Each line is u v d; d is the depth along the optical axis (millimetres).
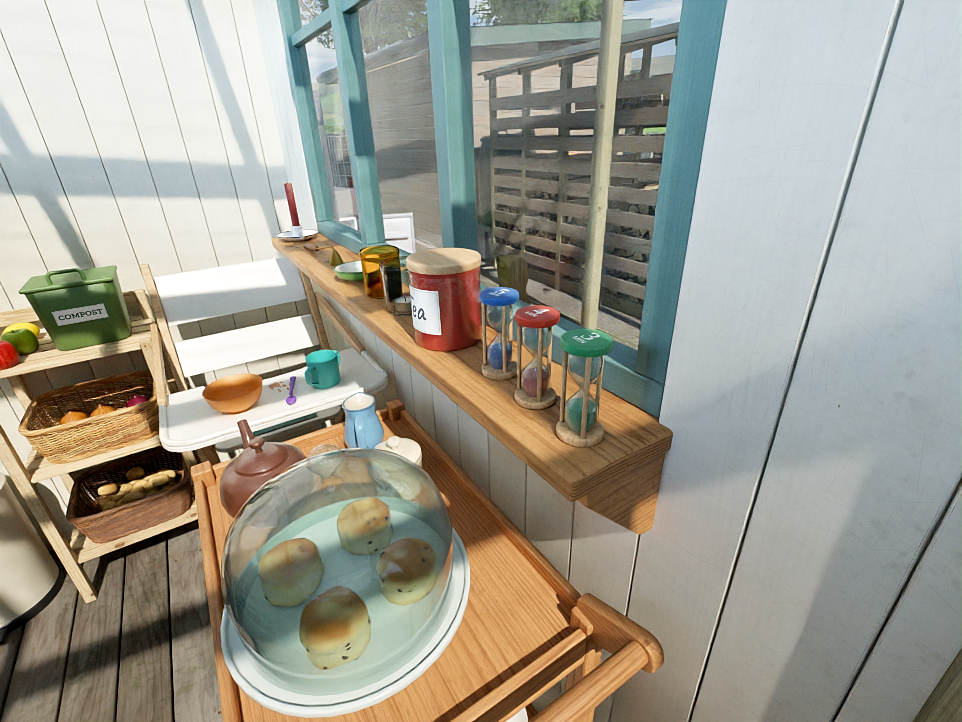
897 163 274
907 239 279
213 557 675
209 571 651
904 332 292
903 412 303
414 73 5138
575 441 446
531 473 729
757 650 450
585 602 554
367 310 816
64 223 1360
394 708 508
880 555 336
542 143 3764
